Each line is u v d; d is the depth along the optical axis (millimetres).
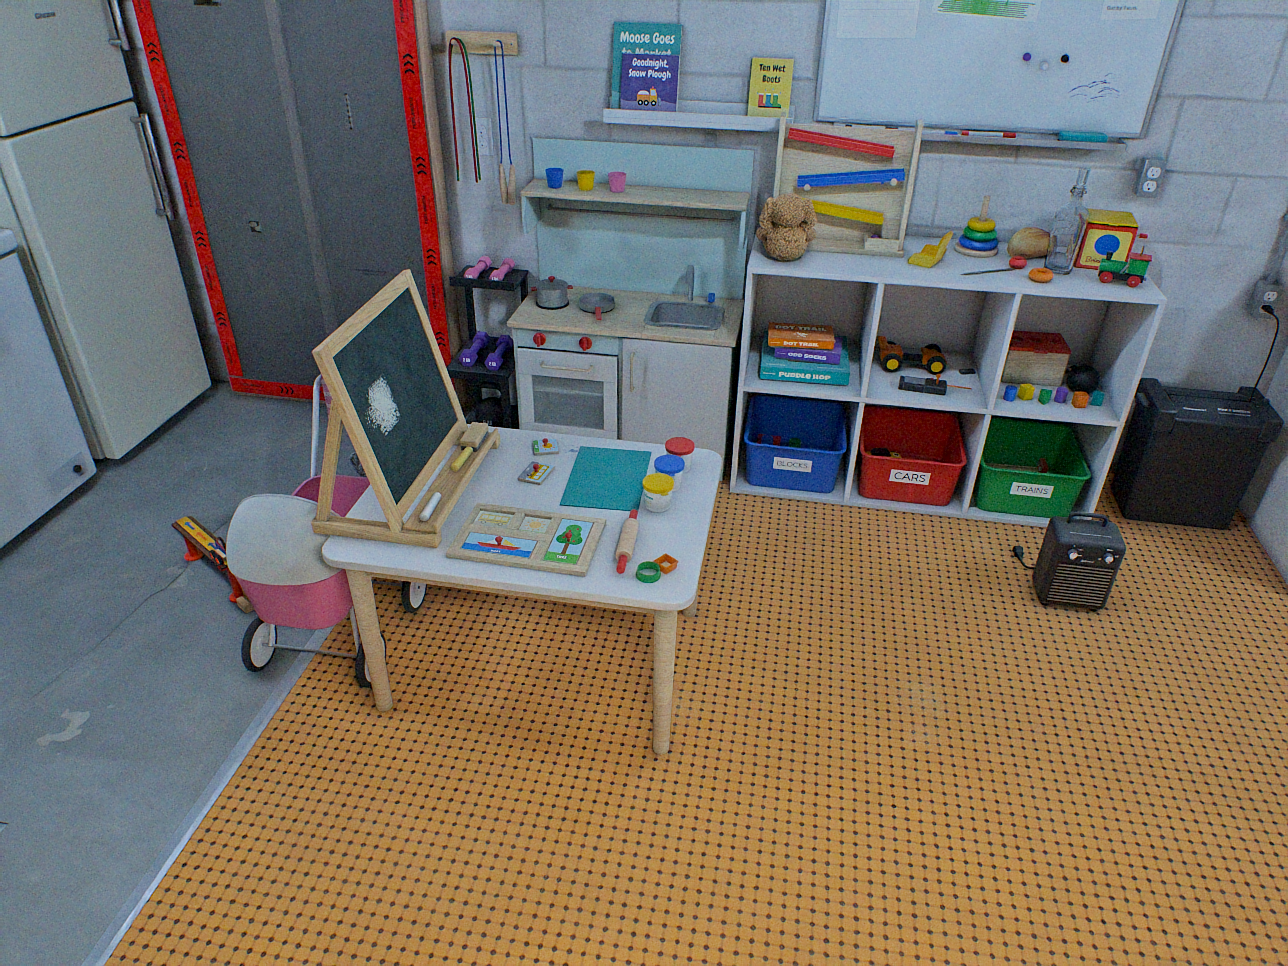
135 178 3013
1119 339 2727
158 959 1703
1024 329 2952
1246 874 1879
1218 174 2620
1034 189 2730
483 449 2191
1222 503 2833
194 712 2214
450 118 2930
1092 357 2952
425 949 1726
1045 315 2916
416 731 2166
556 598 1930
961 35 2537
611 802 2007
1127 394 2615
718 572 2679
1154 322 2487
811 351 2824
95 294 2896
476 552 1920
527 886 1837
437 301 3178
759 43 2653
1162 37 2454
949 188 2772
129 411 3105
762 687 2299
